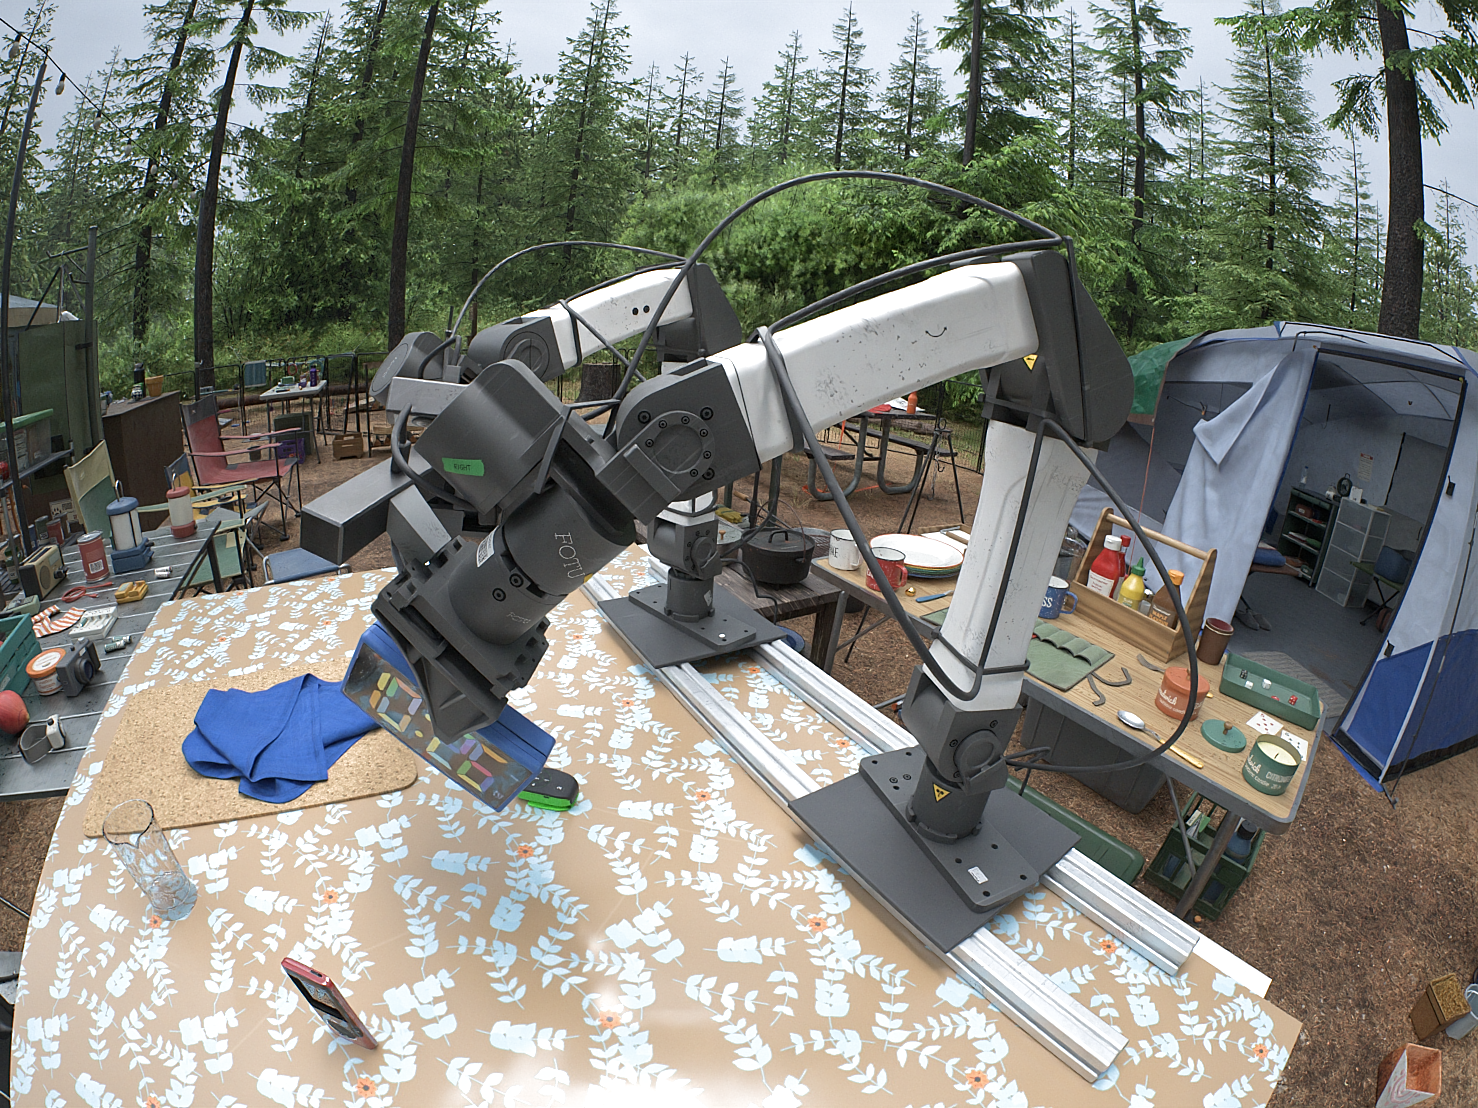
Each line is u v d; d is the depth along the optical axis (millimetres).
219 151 6406
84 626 733
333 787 483
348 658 697
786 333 309
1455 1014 488
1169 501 3568
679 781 584
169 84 6497
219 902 323
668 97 23226
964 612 410
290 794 453
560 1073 287
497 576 313
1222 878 1161
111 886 278
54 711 527
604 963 377
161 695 528
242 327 11025
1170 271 10268
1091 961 381
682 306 630
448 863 439
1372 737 1692
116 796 364
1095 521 4412
